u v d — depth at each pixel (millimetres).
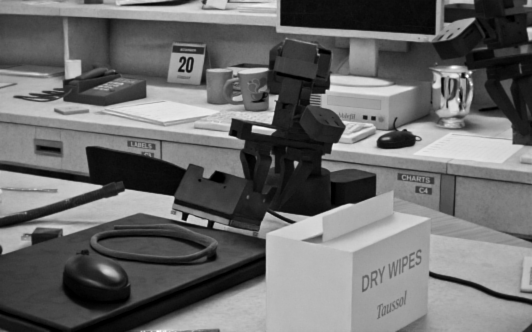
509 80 3163
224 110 3087
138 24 3770
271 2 3503
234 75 3202
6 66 4041
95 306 1146
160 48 3744
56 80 3673
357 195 2155
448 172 2441
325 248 1084
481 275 1340
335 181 2132
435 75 2805
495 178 2389
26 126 3048
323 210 2063
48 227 1546
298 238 1111
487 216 2428
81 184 1799
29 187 1778
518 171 2360
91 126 2917
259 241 1383
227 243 1374
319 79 1554
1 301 1157
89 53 3754
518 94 1325
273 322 1142
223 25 3603
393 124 2810
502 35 1268
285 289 1125
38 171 3576
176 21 3691
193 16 3346
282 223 1572
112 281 1152
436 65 2899
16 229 1534
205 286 1253
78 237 1396
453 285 1304
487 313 1209
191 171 1488
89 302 1158
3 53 4105
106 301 1152
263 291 1284
